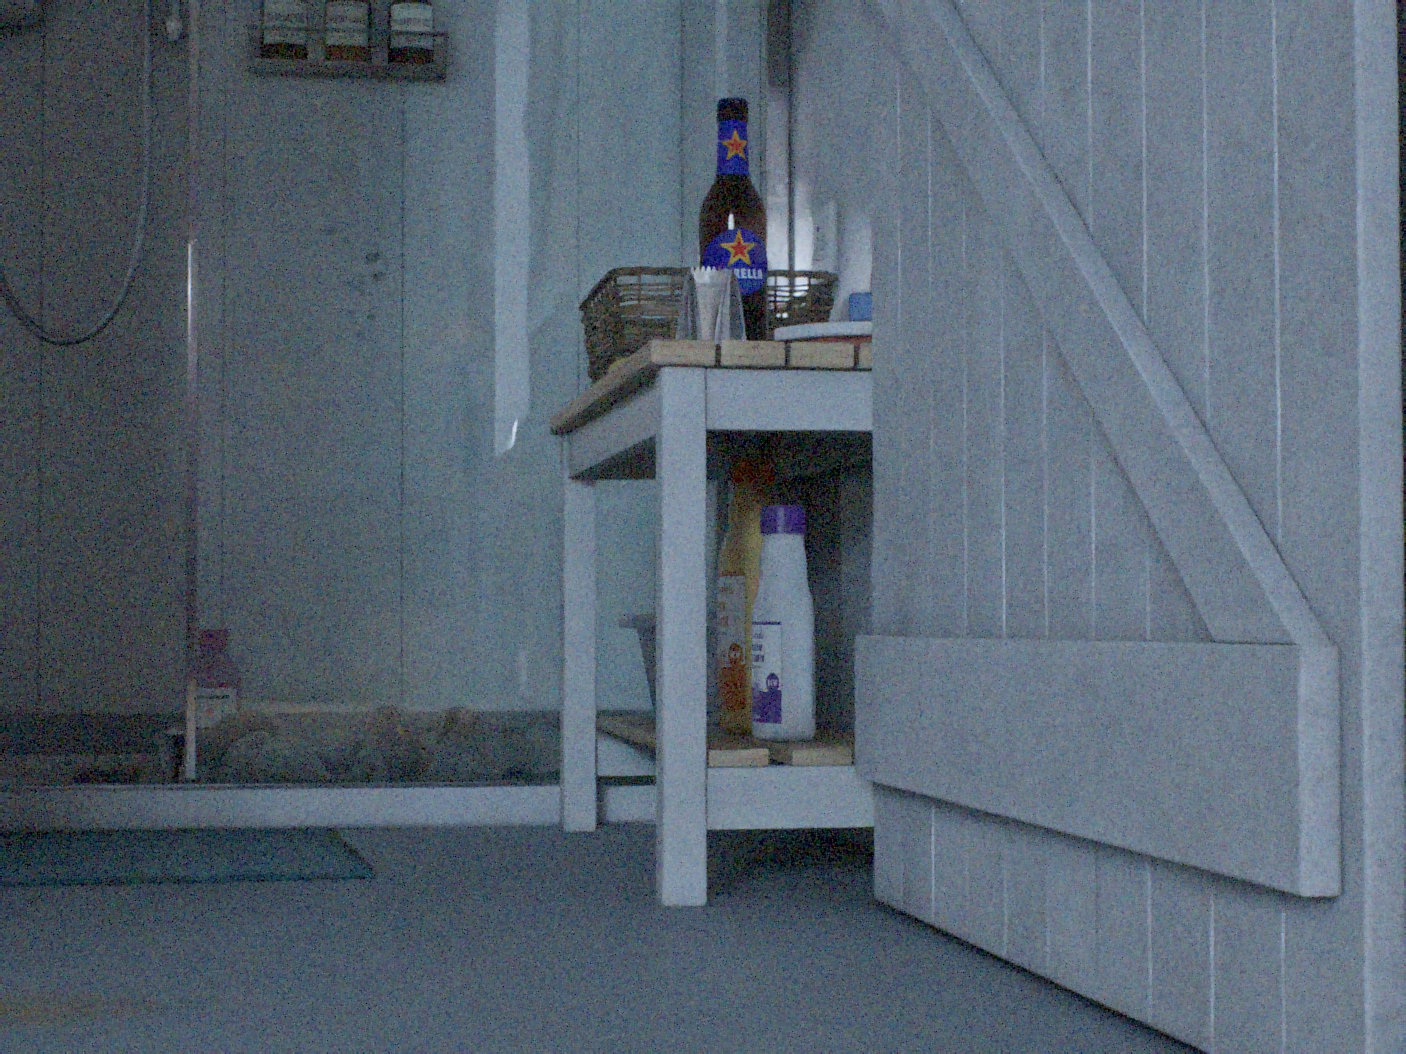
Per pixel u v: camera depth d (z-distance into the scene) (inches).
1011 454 63.61
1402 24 51.39
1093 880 57.04
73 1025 55.80
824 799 80.27
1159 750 50.49
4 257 138.24
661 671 79.39
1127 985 54.71
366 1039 53.94
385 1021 56.38
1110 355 53.83
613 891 83.62
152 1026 55.67
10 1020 56.49
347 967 65.22
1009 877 63.62
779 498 108.73
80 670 138.14
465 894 82.75
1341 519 43.75
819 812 80.23
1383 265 43.14
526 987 61.62
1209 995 49.87
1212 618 47.86
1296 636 44.12
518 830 108.30
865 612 98.62
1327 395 44.36
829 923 74.62
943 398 70.17
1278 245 46.69
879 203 77.79
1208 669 47.83
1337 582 43.91
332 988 61.47
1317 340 44.80
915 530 73.22
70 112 139.08
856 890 83.80
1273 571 45.86
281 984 62.16
